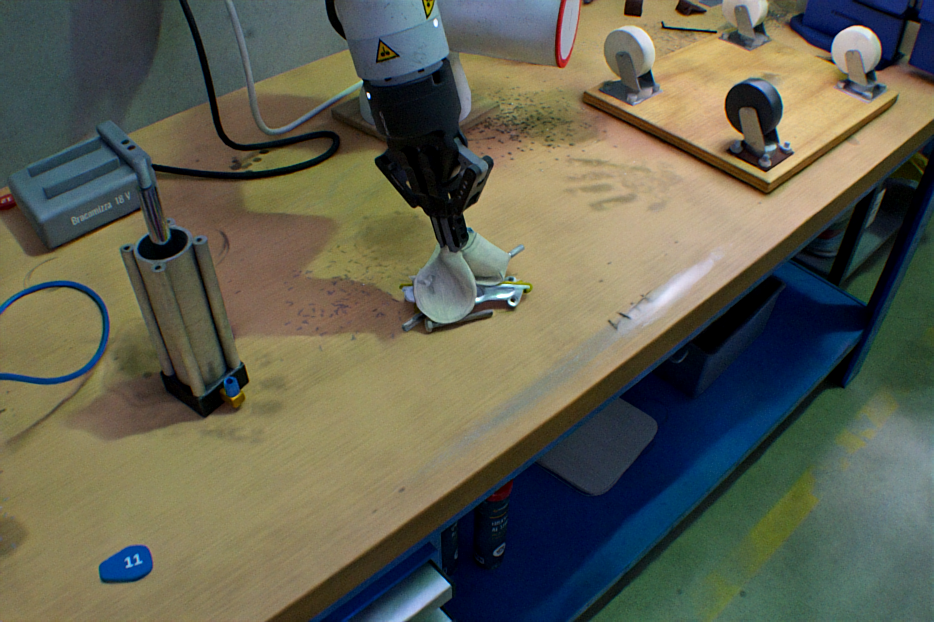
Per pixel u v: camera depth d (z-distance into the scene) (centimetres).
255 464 65.2
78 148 90.7
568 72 116.6
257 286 81.5
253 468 64.9
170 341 64.4
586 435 151.3
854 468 170.1
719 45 120.2
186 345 63.1
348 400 70.4
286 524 61.1
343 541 60.0
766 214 90.7
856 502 163.5
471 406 69.9
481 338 75.9
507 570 132.3
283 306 79.2
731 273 82.9
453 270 74.6
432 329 76.8
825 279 199.6
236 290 81.0
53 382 65.8
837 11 123.3
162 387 71.4
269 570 58.1
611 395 75.8
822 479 168.2
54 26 90.0
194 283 61.4
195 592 56.6
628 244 86.3
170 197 93.4
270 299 80.0
